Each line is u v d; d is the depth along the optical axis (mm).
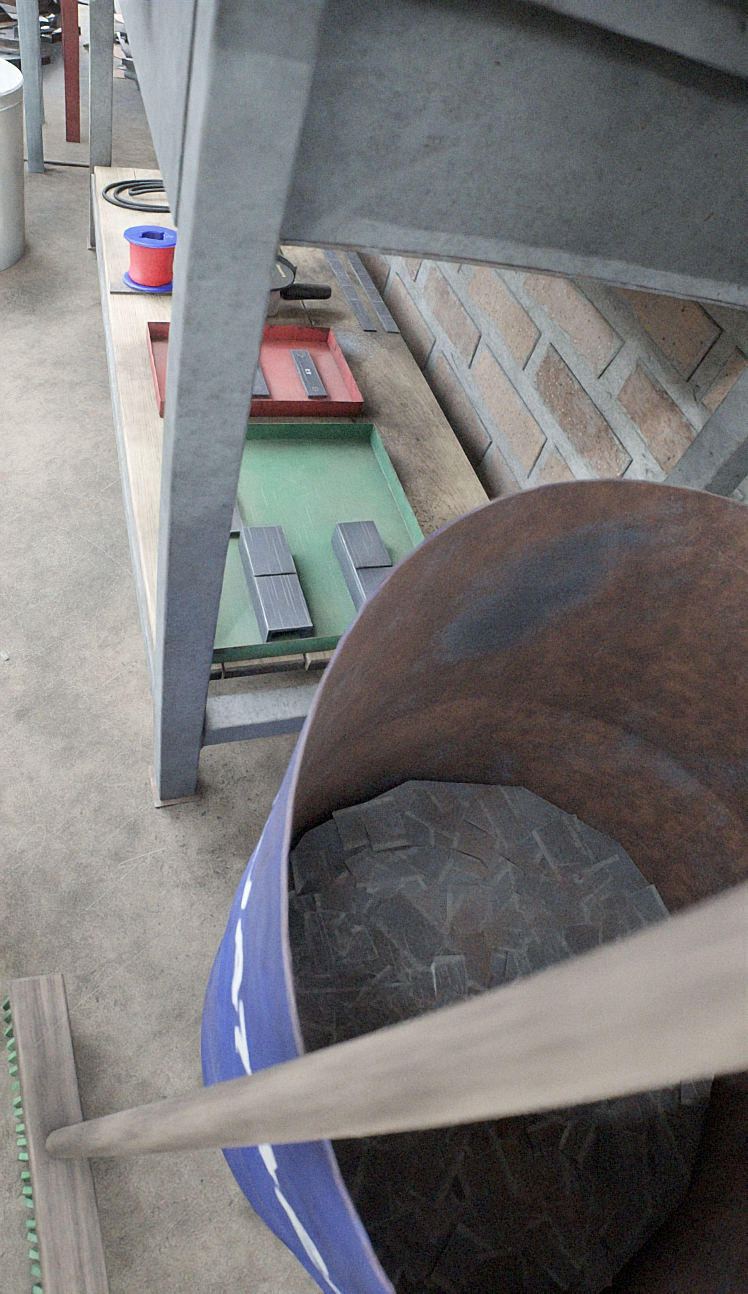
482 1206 593
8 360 1255
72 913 772
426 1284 549
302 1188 282
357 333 1225
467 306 1191
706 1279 534
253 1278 616
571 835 846
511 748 822
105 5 1153
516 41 328
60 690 922
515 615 595
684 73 362
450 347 1261
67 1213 527
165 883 821
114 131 1949
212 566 531
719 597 582
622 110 373
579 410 955
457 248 426
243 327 371
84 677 942
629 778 801
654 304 803
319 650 819
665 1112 687
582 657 671
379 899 746
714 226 459
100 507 1113
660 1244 619
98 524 1093
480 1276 559
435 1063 135
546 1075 112
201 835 866
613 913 803
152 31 402
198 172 296
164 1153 661
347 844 774
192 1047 727
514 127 368
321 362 1144
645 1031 97
